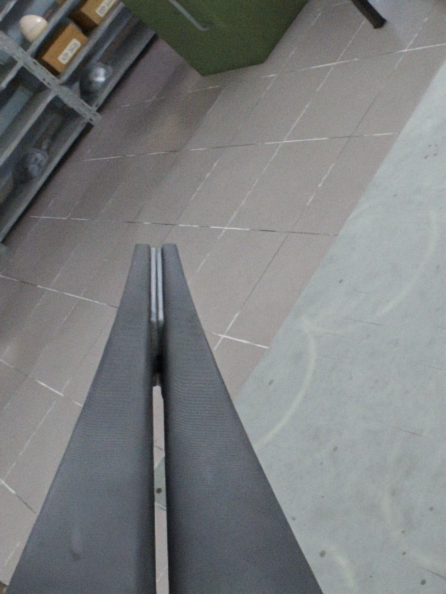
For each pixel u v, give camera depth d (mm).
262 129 3675
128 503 134
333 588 569
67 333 3871
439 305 661
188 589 122
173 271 190
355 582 559
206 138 4057
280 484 670
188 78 4771
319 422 681
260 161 3506
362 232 792
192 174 3920
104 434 147
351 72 3403
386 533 566
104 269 3998
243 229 3269
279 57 4021
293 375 741
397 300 700
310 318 771
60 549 126
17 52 5217
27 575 122
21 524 3153
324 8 3998
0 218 5514
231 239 3288
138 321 174
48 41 5597
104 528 130
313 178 3119
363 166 2925
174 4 3951
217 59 4348
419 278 696
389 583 539
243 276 3063
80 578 122
